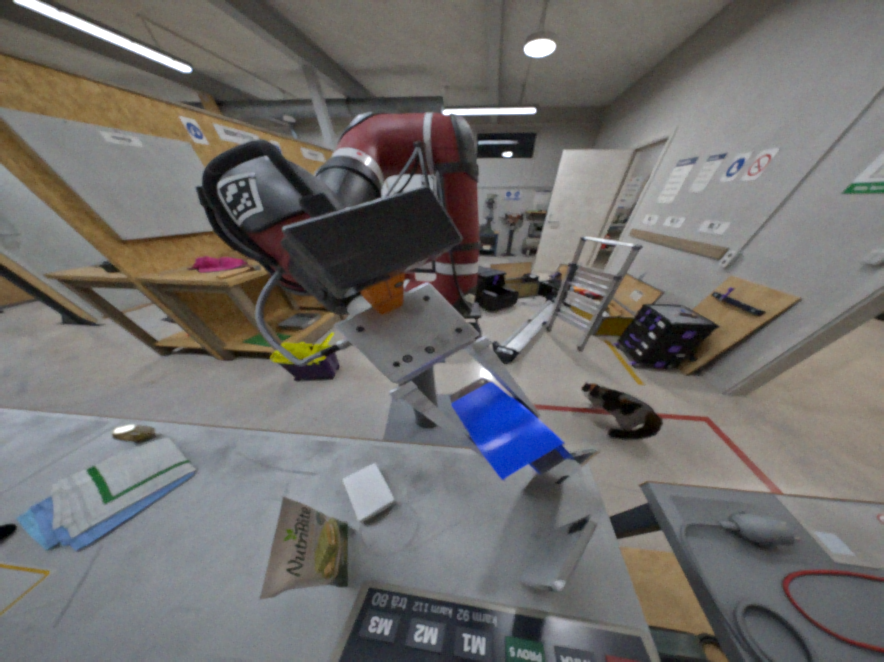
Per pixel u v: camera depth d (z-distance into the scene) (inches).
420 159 16.31
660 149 161.92
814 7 54.62
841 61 49.31
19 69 39.89
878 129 43.59
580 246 71.19
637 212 113.77
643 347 71.41
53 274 56.78
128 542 12.39
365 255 3.81
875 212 42.98
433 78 125.36
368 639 8.66
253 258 7.96
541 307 109.42
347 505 13.96
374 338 7.69
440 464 16.17
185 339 78.12
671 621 26.97
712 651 25.19
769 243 58.80
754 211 62.90
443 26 87.60
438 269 23.20
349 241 3.68
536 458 7.22
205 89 126.41
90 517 12.99
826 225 49.11
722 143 73.85
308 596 10.76
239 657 9.32
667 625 26.71
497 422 8.59
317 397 63.32
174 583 11.09
